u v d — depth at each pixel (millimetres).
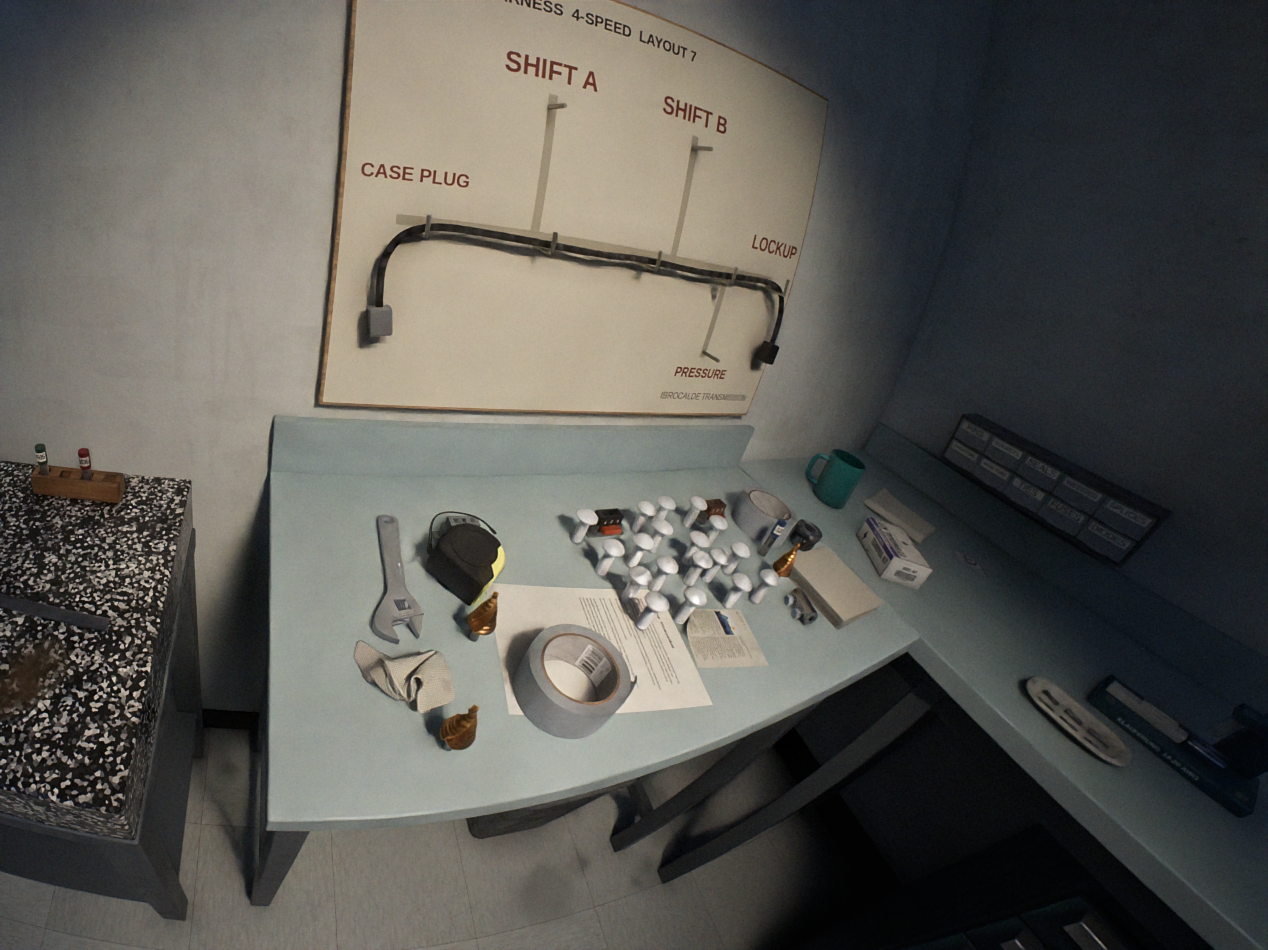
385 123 532
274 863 472
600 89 494
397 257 596
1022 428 337
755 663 346
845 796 494
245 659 962
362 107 526
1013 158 324
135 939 584
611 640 423
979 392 436
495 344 637
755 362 632
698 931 432
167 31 514
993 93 335
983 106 363
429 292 612
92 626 449
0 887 631
